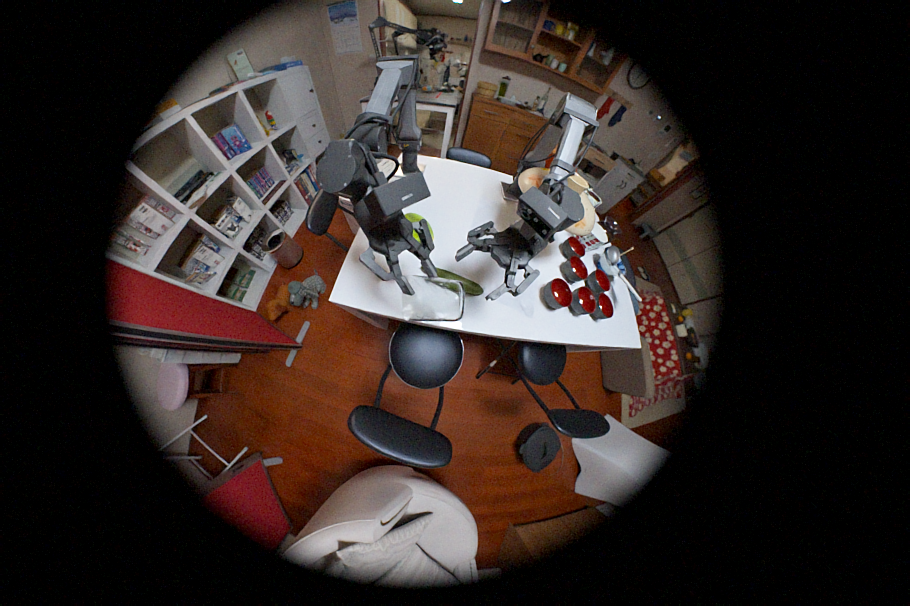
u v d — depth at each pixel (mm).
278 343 711
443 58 2661
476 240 276
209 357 595
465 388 888
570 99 186
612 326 375
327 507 291
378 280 420
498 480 611
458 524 305
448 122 1039
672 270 1338
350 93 1407
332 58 1005
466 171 656
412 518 320
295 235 1326
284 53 609
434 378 540
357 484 406
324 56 936
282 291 970
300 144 1082
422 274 432
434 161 680
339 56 993
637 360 567
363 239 472
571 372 900
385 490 370
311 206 556
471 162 831
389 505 301
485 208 552
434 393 875
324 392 837
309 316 1035
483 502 545
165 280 386
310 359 916
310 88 841
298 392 817
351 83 1291
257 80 470
